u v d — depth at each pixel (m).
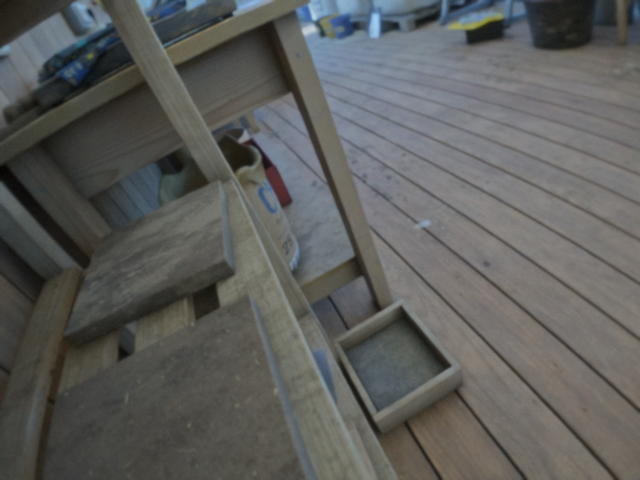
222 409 0.219
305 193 1.358
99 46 0.507
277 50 0.636
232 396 0.224
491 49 2.438
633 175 1.098
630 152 1.183
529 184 1.253
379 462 0.493
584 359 0.751
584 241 0.986
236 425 0.207
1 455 0.268
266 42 0.641
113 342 0.356
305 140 2.276
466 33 2.626
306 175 1.903
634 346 0.720
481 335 0.896
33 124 0.485
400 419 0.785
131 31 0.406
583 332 0.797
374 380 0.869
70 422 0.250
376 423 0.750
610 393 0.673
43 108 0.583
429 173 1.523
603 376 0.707
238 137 1.860
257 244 0.386
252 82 0.669
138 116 0.623
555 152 1.337
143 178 1.427
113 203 0.997
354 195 0.803
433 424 0.773
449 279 1.066
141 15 0.401
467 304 0.979
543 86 1.775
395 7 3.689
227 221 0.433
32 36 0.930
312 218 1.211
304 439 0.209
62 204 0.580
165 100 0.462
